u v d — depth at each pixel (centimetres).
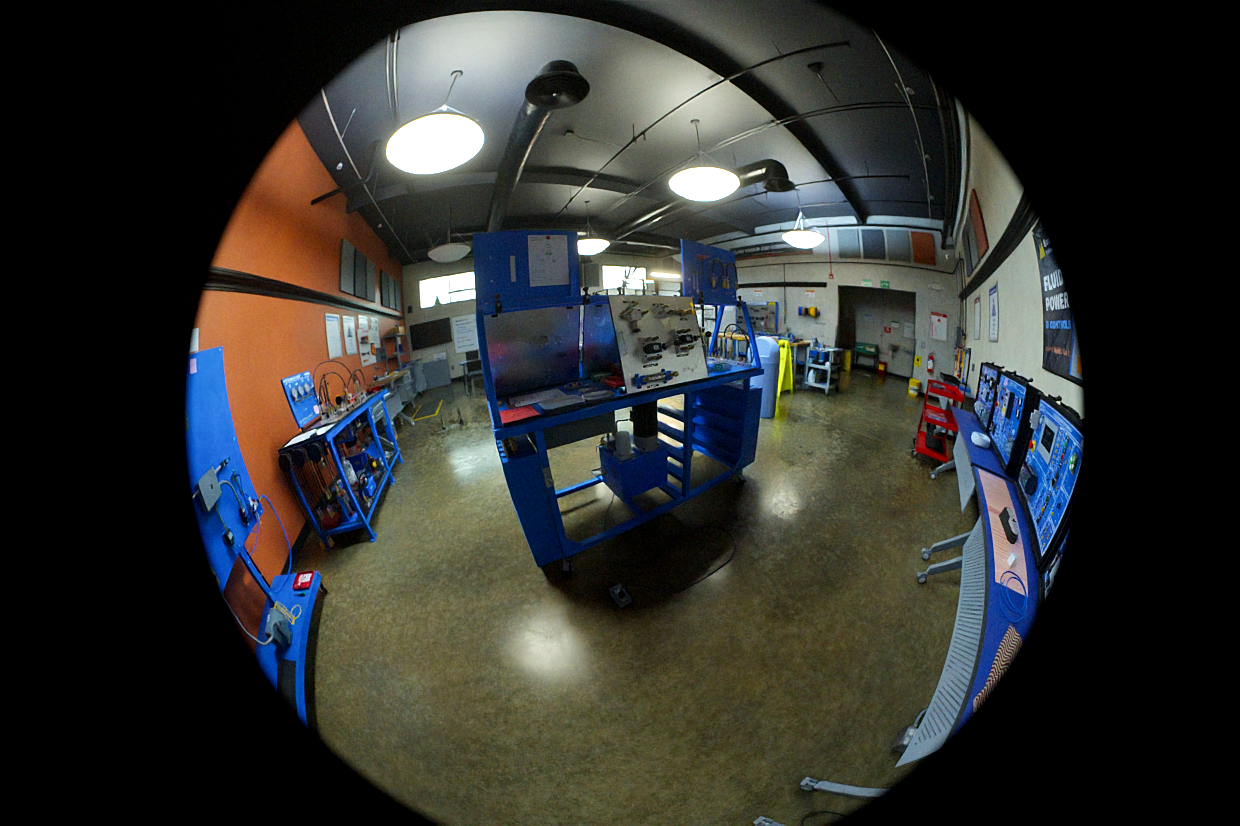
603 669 84.0
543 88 101.6
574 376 172.9
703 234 801.1
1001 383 60.0
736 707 60.7
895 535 120.8
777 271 670.3
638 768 39.4
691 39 74.4
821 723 39.9
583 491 216.8
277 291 75.9
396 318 553.5
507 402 137.1
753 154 293.1
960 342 260.0
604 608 116.1
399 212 306.9
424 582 115.5
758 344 332.3
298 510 106.4
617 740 51.9
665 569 139.3
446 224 453.4
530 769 33.8
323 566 91.0
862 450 235.9
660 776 35.4
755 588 118.3
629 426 344.9
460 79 82.2
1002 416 56.3
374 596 91.9
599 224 686.3
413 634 80.2
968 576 37.1
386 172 175.0
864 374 614.8
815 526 152.4
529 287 123.3
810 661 70.7
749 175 290.3
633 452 166.3
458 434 344.0
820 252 538.5
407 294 627.4
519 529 172.3
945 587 64.3
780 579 120.1
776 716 51.5
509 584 126.9
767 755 35.3
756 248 698.3
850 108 92.7
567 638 98.6
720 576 130.2
